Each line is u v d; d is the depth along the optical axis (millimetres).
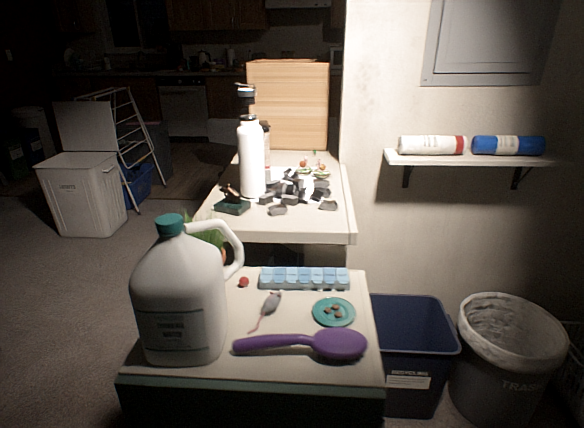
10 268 2357
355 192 1371
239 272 905
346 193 1086
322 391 606
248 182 1031
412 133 1262
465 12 1087
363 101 1228
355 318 755
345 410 612
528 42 1109
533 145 1155
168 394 628
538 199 1331
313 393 603
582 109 1189
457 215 1381
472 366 1311
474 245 1430
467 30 1107
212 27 4519
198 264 602
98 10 4864
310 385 616
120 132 3397
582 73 1144
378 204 1385
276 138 1473
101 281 2221
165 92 4633
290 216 956
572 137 1229
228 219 945
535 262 1443
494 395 1282
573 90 1166
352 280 870
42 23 4635
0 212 3103
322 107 1398
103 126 2694
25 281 2231
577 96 1173
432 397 1339
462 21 1098
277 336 661
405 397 1350
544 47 1117
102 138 2728
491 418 1331
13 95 4215
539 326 1381
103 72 4619
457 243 1432
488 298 1456
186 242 612
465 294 1532
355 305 791
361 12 1116
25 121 4075
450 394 1484
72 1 4508
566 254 1418
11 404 1489
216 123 3177
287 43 4842
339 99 4508
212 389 614
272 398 613
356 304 794
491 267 1467
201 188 3521
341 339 659
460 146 1173
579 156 1254
